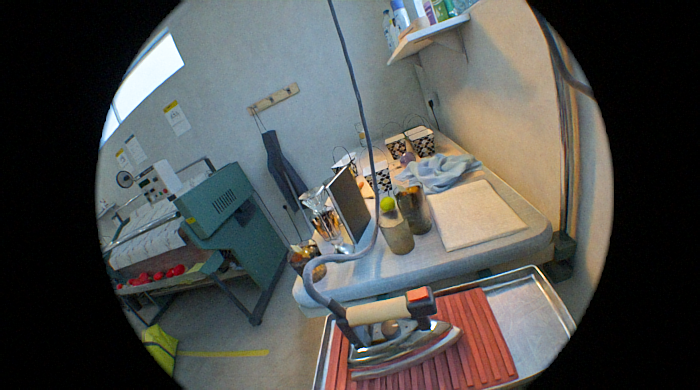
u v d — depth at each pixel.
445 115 1.302
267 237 2.243
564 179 0.404
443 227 0.602
